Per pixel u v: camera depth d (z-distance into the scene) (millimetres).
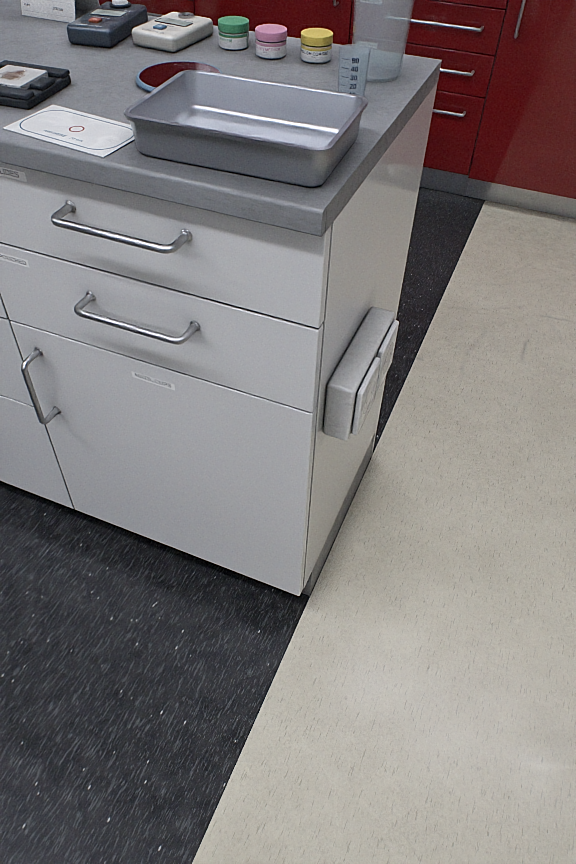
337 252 747
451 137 2354
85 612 1303
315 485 1038
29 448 1253
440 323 1980
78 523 1451
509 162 2333
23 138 754
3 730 1146
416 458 1602
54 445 1207
